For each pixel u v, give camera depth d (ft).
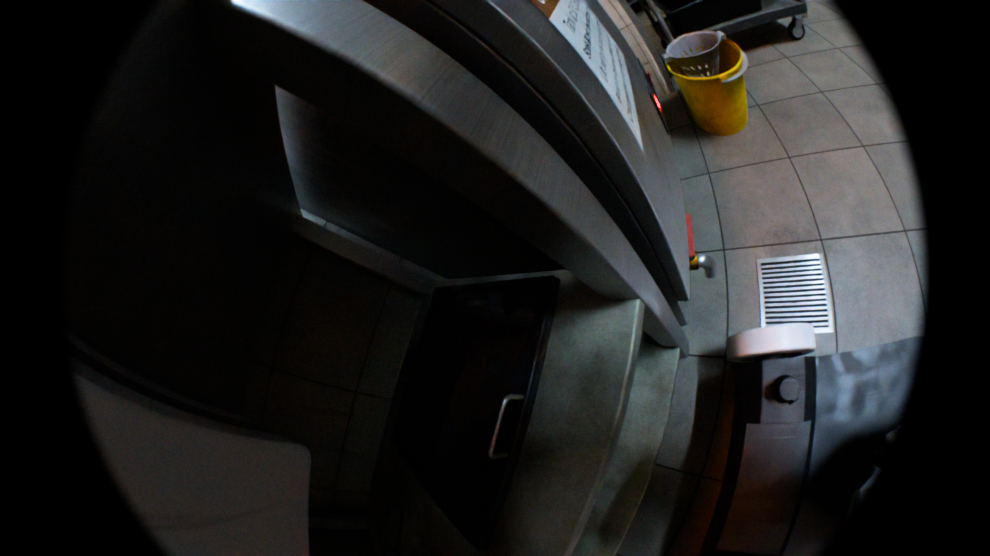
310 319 1.370
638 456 1.027
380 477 1.264
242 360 0.879
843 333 0.532
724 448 0.992
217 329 0.526
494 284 1.099
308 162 0.769
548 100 0.377
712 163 1.857
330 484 1.214
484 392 0.897
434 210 0.934
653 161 0.666
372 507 1.180
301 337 1.314
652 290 0.704
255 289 0.875
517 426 0.680
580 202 0.418
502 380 0.855
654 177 0.629
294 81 0.195
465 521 0.634
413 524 0.826
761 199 1.351
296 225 1.172
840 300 0.606
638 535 1.045
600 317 0.687
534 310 0.887
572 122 0.406
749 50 1.403
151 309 0.179
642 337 1.369
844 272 0.603
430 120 0.250
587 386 0.621
